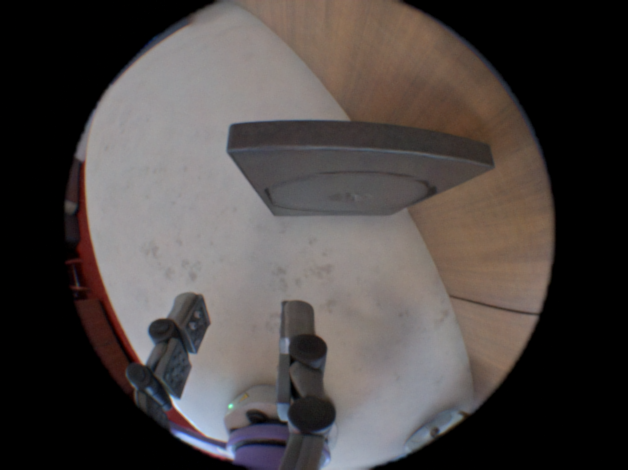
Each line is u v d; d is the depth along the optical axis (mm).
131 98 296
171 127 291
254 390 249
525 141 78
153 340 67
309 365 69
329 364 270
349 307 277
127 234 276
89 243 1134
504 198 125
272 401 222
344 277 280
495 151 114
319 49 241
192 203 283
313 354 71
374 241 285
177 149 288
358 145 96
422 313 278
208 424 251
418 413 262
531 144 73
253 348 269
